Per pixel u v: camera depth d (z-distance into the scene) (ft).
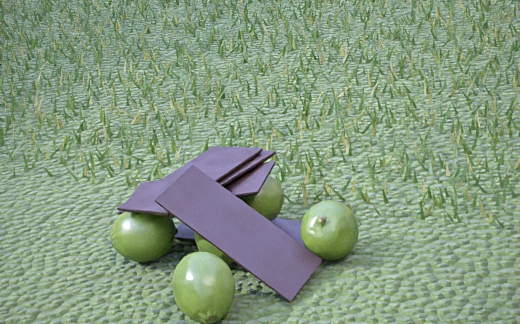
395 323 3.270
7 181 4.560
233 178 3.732
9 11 7.445
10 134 5.109
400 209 4.023
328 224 3.554
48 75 5.971
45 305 3.531
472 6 6.707
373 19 6.450
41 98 5.378
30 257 3.869
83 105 5.357
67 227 4.085
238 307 3.429
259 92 5.429
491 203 4.015
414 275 3.542
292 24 6.305
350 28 6.432
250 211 3.606
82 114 5.307
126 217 3.665
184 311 3.297
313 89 5.412
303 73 5.547
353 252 3.726
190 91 5.524
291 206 4.118
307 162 4.449
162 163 4.576
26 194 4.414
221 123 5.042
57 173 4.604
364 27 6.382
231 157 3.875
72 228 4.074
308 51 6.045
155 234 3.643
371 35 6.258
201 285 3.245
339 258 3.639
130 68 5.930
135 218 3.649
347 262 3.660
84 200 4.314
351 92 5.324
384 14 6.606
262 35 6.427
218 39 6.414
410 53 5.857
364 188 4.227
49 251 3.904
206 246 3.602
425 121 4.812
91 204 4.271
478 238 3.757
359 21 6.567
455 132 4.582
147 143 4.833
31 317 3.464
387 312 3.334
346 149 4.588
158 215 3.672
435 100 5.128
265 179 3.719
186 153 4.715
